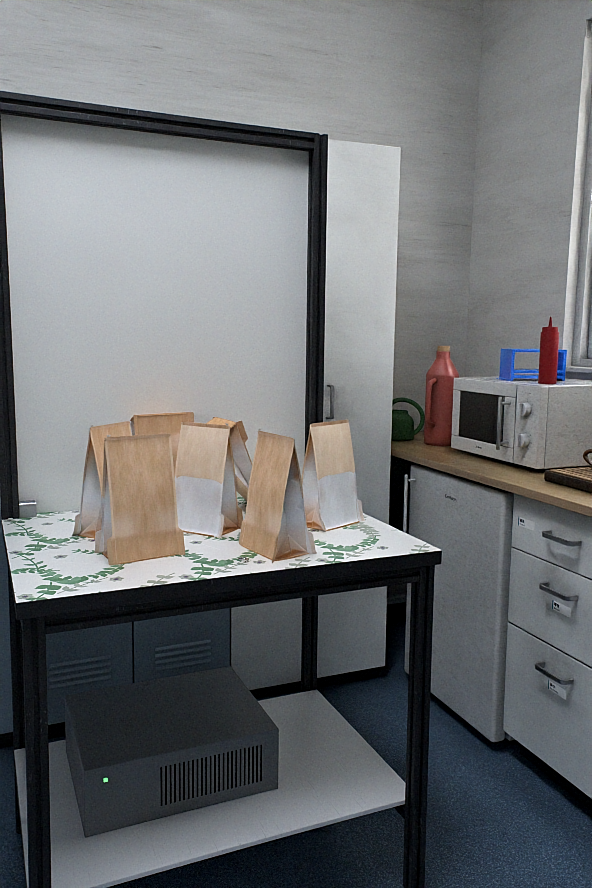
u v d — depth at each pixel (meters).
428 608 1.649
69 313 1.883
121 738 1.703
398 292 3.184
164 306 1.973
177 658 2.483
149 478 1.541
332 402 2.537
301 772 1.836
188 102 2.751
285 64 2.870
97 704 1.855
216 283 2.020
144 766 1.630
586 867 1.871
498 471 2.358
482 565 2.332
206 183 1.974
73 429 1.924
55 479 1.923
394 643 3.161
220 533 1.705
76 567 1.485
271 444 1.589
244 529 1.642
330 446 1.795
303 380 2.158
